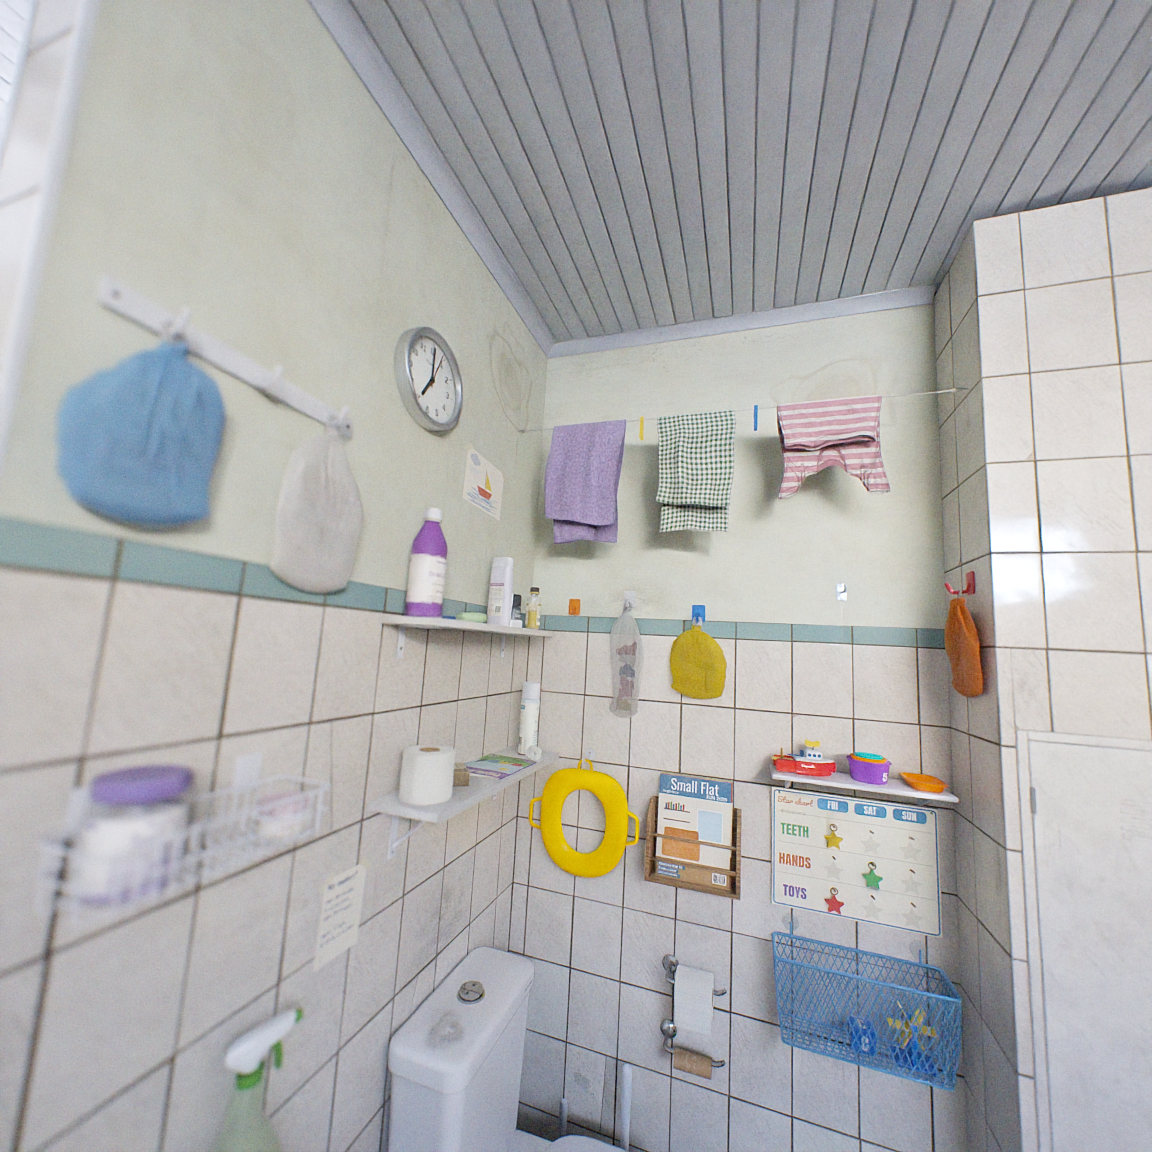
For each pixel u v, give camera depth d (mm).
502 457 1524
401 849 1095
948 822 1279
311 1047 872
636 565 1638
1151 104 955
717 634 1526
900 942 1277
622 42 904
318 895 883
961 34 865
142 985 626
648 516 1648
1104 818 973
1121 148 1038
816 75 938
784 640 1463
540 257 1417
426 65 957
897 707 1350
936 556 1370
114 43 588
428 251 1164
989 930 1084
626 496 1682
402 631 1083
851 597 1422
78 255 558
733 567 1538
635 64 937
